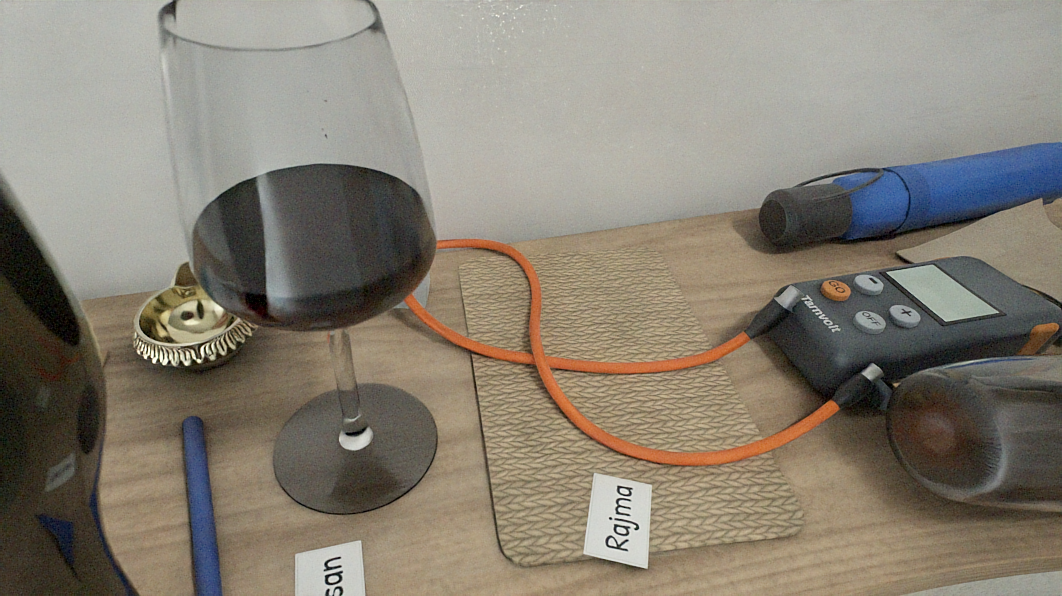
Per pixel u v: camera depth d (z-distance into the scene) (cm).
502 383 39.3
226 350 37.8
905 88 54.2
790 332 40.6
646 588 30.6
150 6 36.2
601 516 32.7
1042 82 57.9
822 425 38.2
